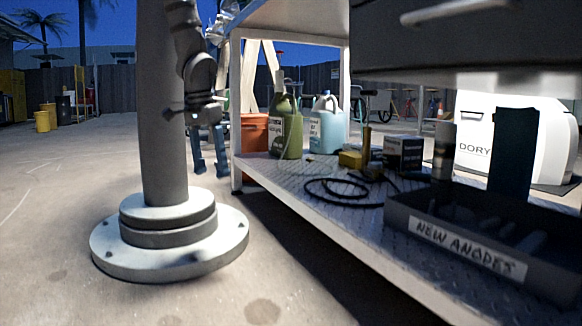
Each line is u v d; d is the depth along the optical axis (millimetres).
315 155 1382
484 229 557
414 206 674
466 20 315
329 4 950
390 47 442
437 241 493
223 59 2639
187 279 728
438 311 386
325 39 1494
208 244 838
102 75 9341
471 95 1896
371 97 5492
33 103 8406
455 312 358
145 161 836
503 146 682
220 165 698
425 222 517
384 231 586
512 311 315
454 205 609
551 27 225
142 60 777
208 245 832
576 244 450
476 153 1887
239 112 1369
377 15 458
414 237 544
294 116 1246
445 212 645
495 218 580
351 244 587
